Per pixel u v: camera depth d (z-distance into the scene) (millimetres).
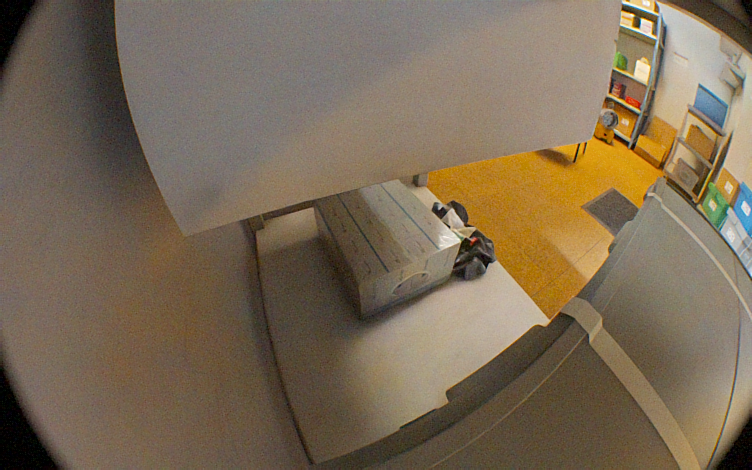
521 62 197
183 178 137
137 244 158
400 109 182
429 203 835
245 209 175
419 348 477
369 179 210
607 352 64
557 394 57
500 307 546
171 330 173
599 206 1150
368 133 184
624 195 1279
